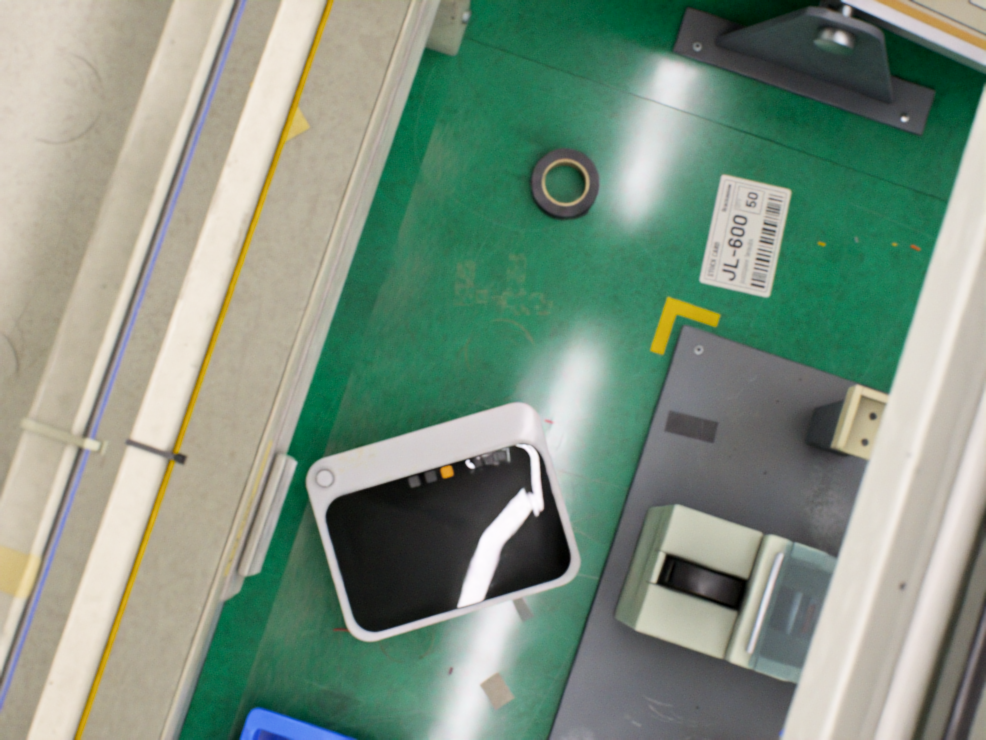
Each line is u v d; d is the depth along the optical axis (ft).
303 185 3.818
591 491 5.464
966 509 1.564
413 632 5.421
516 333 5.491
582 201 5.462
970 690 1.558
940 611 1.559
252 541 3.967
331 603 5.421
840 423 4.954
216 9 2.067
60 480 2.033
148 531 2.743
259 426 3.781
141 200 2.050
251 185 2.748
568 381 5.485
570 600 5.440
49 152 3.809
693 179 5.538
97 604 2.699
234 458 3.775
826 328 5.517
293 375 3.935
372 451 5.246
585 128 5.540
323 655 5.410
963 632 1.598
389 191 5.511
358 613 5.215
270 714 5.231
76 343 2.037
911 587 1.599
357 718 5.399
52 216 3.800
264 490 3.980
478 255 5.504
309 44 2.782
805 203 5.542
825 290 5.525
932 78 5.580
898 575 1.600
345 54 3.840
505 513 5.241
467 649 5.422
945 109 5.574
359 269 5.492
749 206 5.532
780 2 5.583
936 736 1.591
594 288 5.507
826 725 1.597
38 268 3.791
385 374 5.472
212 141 3.820
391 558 5.224
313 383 5.464
